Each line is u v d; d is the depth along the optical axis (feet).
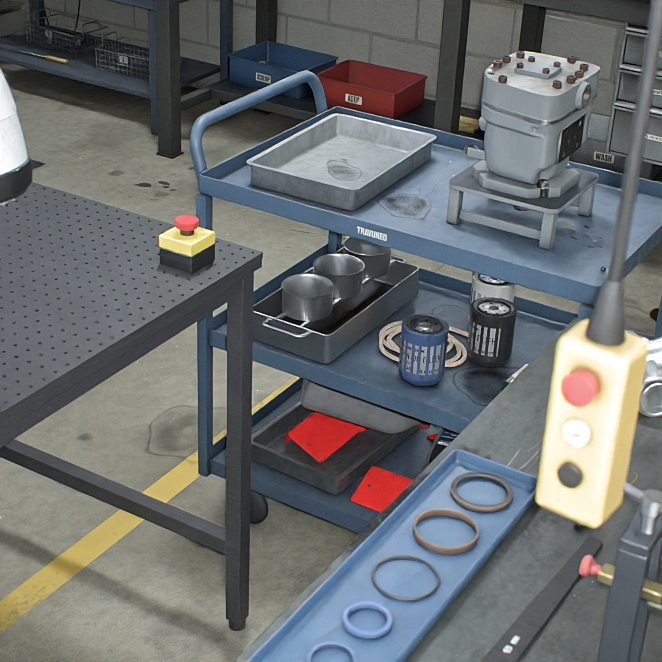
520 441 5.839
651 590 4.231
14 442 9.173
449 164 8.996
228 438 7.899
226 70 17.727
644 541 4.115
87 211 7.765
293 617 4.638
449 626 4.729
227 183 8.237
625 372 3.198
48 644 8.408
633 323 12.723
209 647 8.442
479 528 5.240
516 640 4.647
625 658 4.301
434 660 4.570
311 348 8.694
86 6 19.118
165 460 10.302
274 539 9.468
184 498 9.865
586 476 3.370
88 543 9.335
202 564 9.182
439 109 13.845
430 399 8.358
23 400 5.880
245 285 7.371
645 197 8.606
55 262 7.132
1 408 5.797
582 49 15.330
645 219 8.277
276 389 11.335
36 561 9.138
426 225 8.049
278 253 13.807
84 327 6.492
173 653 8.380
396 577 4.946
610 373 3.209
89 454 10.333
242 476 7.991
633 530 4.163
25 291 6.811
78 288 6.867
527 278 7.342
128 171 15.683
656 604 4.229
